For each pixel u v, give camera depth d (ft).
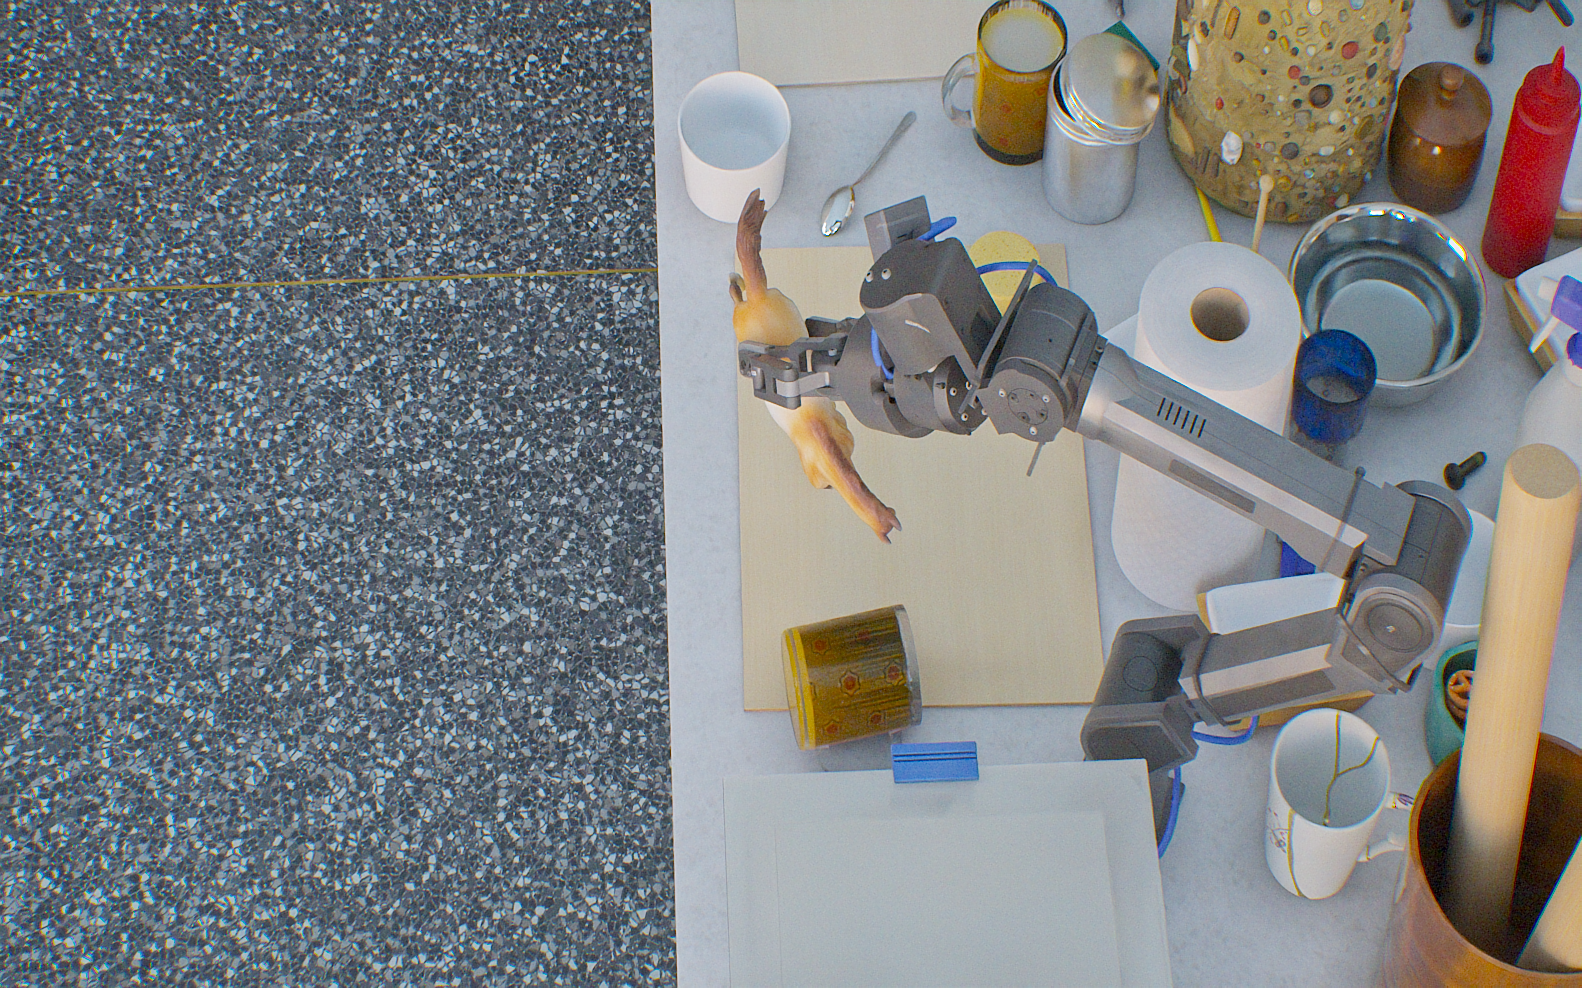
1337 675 7.112
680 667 8.174
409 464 11.779
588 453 11.808
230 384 11.976
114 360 12.035
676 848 7.890
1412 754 8.040
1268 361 7.724
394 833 10.942
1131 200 9.015
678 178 9.055
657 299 12.199
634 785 11.046
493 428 11.868
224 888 10.826
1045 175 8.969
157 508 11.670
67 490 11.712
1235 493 6.868
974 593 8.282
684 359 8.708
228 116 12.692
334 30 12.942
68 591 11.474
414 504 11.682
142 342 12.082
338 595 11.467
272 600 11.455
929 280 6.918
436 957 10.687
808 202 9.008
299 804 11.003
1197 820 7.936
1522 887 7.628
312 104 12.727
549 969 10.664
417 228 12.385
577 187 12.498
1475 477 8.501
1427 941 7.079
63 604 11.444
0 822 10.962
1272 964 7.722
